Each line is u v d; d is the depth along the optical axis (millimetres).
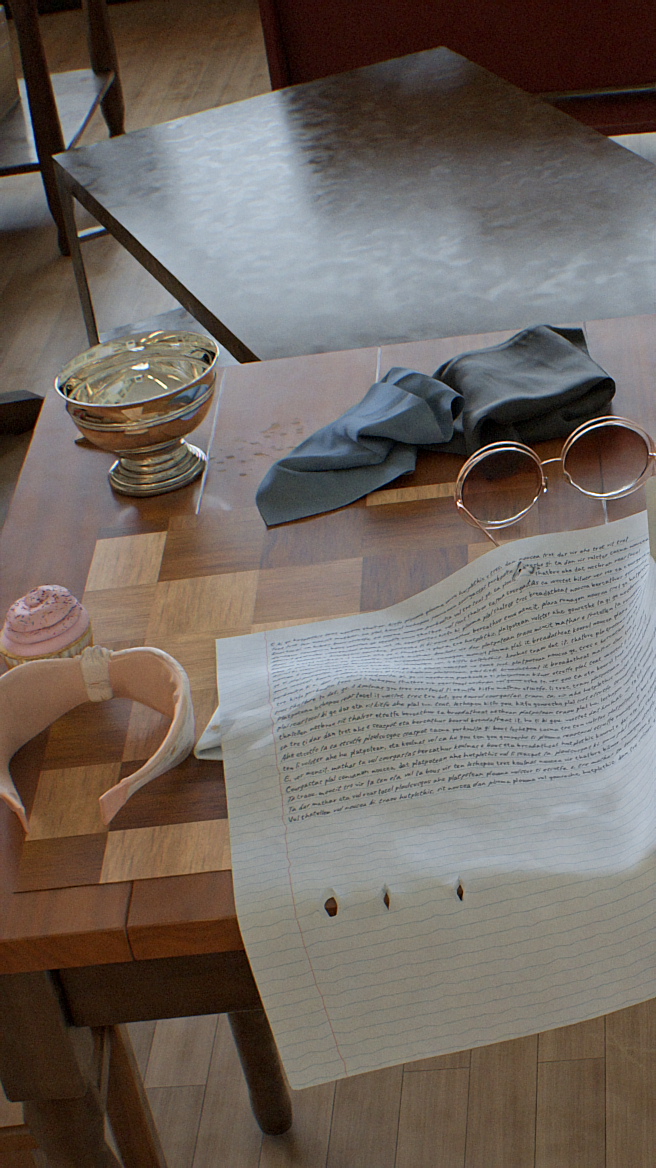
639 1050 2289
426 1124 2228
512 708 1421
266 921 1294
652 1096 2235
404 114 3197
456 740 1391
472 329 2593
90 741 1447
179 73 4885
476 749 1386
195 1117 2260
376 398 1742
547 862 1307
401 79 3323
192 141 3201
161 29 5175
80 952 1301
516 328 2584
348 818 1352
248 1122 2249
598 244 2756
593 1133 2200
